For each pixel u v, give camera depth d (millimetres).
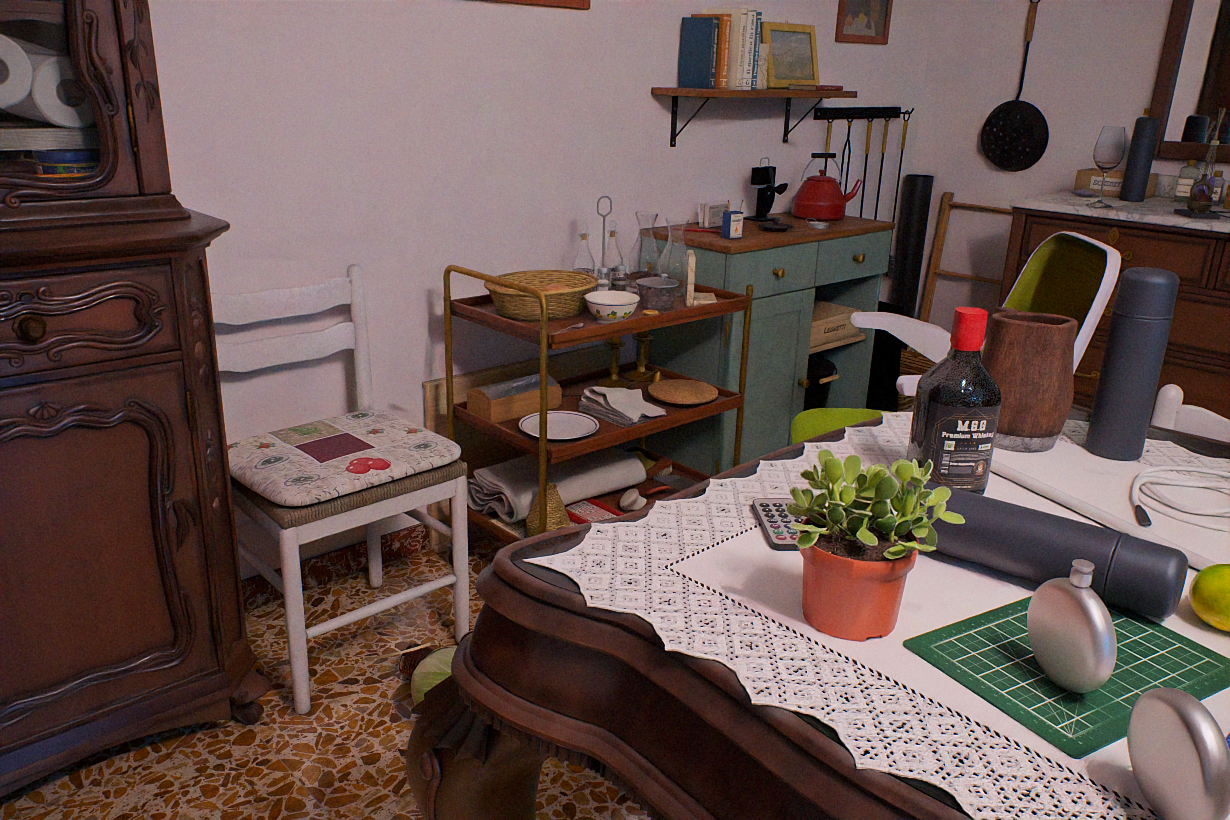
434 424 2614
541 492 2268
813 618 902
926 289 3882
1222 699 824
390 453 2075
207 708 1906
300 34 2143
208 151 2078
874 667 849
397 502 2063
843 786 731
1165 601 902
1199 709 654
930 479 1173
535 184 2674
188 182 2067
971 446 1153
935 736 762
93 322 1594
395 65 2310
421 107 2384
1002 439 1347
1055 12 3402
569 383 2769
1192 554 1039
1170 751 666
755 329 2901
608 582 969
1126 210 2899
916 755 739
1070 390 1325
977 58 3630
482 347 2698
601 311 2311
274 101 2143
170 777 1854
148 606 1787
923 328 2415
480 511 2605
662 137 2947
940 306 3937
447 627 2365
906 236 3833
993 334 1338
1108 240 2935
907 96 3749
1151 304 1256
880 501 860
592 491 2610
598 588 959
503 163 2586
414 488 2074
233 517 1918
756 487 1202
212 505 1834
